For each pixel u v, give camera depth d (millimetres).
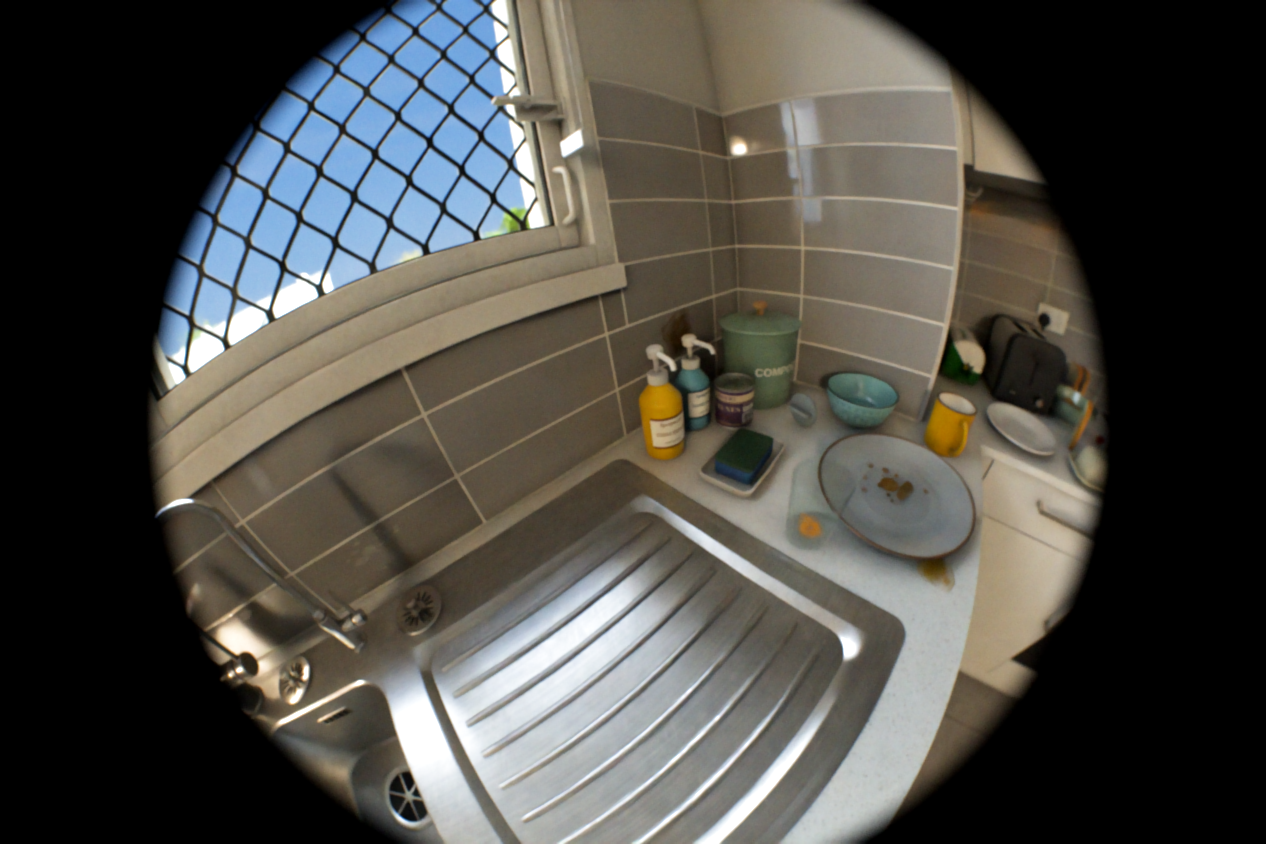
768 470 455
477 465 430
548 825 134
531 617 333
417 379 337
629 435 618
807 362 657
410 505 373
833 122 349
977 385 555
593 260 447
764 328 537
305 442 257
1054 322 392
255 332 206
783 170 476
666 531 423
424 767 163
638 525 439
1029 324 435
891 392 497
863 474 415
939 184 279
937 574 255
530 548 415
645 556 388
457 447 399
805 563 331
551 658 288
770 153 473
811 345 631
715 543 382
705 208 553
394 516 359
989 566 426
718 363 752
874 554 311
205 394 168
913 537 302
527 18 228
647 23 304
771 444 482
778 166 478
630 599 343
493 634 310
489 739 206
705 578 347
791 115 393
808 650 249
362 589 342
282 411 220
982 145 264
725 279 666
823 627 265
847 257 479
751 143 486
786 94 375
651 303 547
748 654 263
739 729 200
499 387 415
